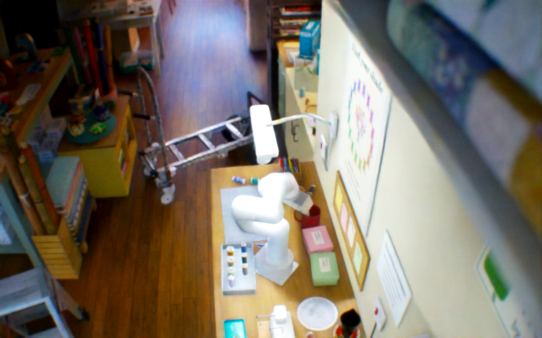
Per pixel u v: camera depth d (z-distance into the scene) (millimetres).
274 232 1593
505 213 288
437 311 929
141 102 3096
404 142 1094
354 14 606
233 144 3359
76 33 3361
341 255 1827
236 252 1842
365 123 1384
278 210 1409
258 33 5230
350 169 1611
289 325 1447
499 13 264
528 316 233
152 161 3410
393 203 1206
